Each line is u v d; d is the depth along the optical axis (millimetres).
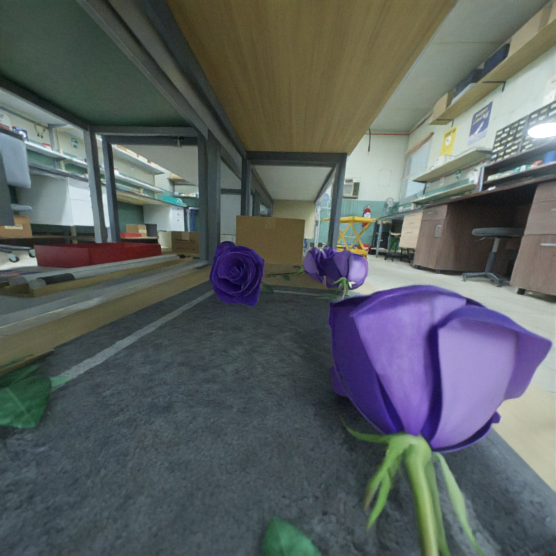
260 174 1593
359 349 104
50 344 205
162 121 895
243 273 326
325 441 118
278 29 474
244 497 91
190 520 83
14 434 113
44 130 2293
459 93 2633
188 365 179
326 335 248
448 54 2481
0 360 178
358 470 104
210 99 670
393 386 88
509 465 111
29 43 542
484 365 82
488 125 2456
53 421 121
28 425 114
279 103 737
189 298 357
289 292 432
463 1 1937
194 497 90
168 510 85
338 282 450
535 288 1260
